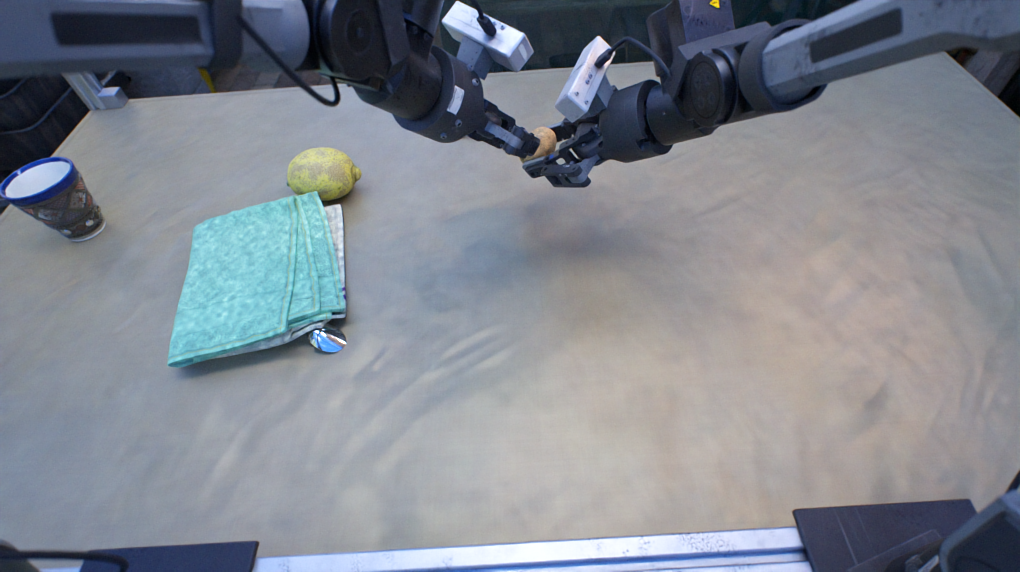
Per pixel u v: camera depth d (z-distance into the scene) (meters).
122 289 0.653
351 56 0.330
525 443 0.499
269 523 0.465
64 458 0.515
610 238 0.664
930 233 0.640
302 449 0.507
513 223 0.691
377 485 0.481
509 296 0.613
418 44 0.403
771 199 0.693
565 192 0.724
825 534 0.394
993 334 0.547
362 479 0.486
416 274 0.643
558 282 0.623
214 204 0.748
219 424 0.529
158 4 0.231
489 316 0.597
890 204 0.676
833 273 0.609
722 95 0.386
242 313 0.572
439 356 0.566
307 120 0.873
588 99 0.492
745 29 0.424
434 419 0.520
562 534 0.447
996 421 0.488
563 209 0.703
